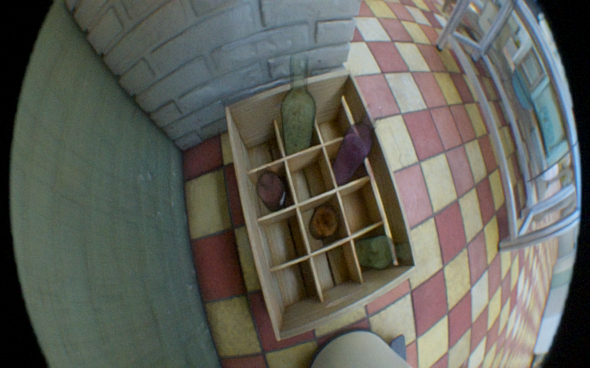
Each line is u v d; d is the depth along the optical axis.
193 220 0.541
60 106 0.086
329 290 0.475
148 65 0.276
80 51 0.108
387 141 0.590
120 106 0.269
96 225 0.179
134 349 0.177
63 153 0.107
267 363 0.459
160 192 0.416
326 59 0.446
